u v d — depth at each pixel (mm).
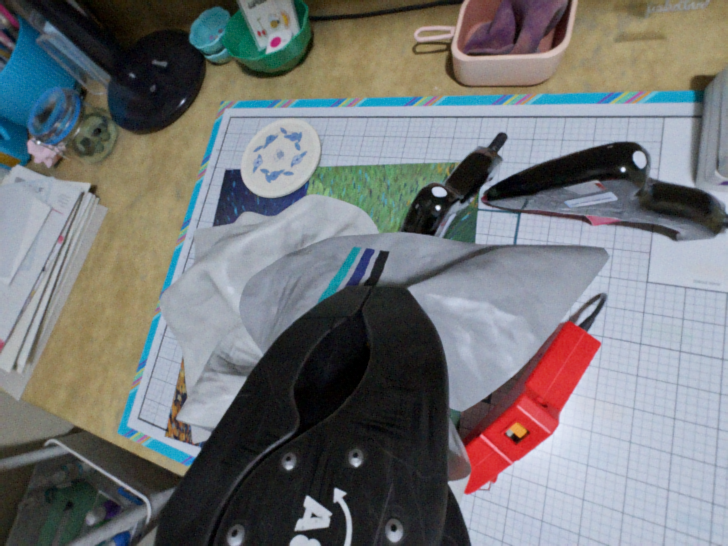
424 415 79
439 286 148
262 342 276
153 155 457
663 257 249
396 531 59
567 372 214
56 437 781
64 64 494
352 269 237
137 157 466
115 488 740
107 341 412
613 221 252
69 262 456
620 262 257
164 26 497
